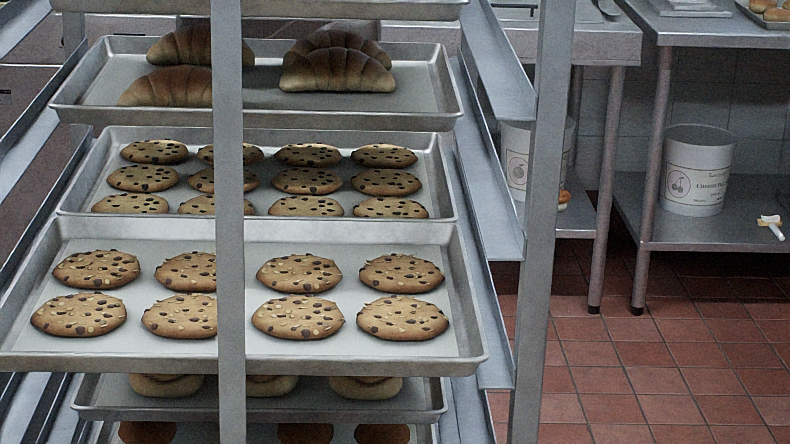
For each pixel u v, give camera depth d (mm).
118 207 1450
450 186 1520
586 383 3465
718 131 4035
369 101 1484
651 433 3230
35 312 1192
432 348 1170
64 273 1275
